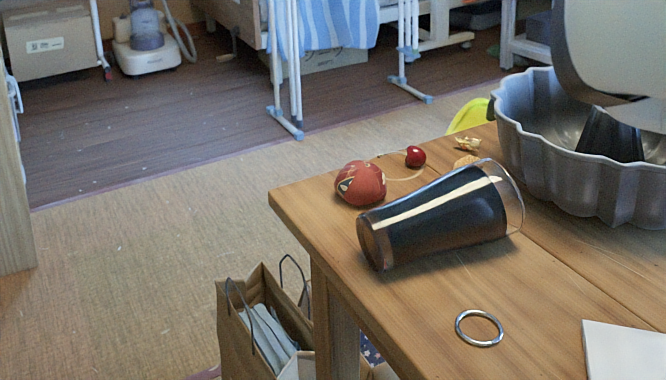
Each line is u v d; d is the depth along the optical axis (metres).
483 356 0.528
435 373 0.515
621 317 0.558
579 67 0.319
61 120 2.625
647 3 0.276
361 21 2.869
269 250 1.762
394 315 0.577
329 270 0.650
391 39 3.309
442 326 0.561
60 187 2.135
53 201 2.057
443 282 0.613
